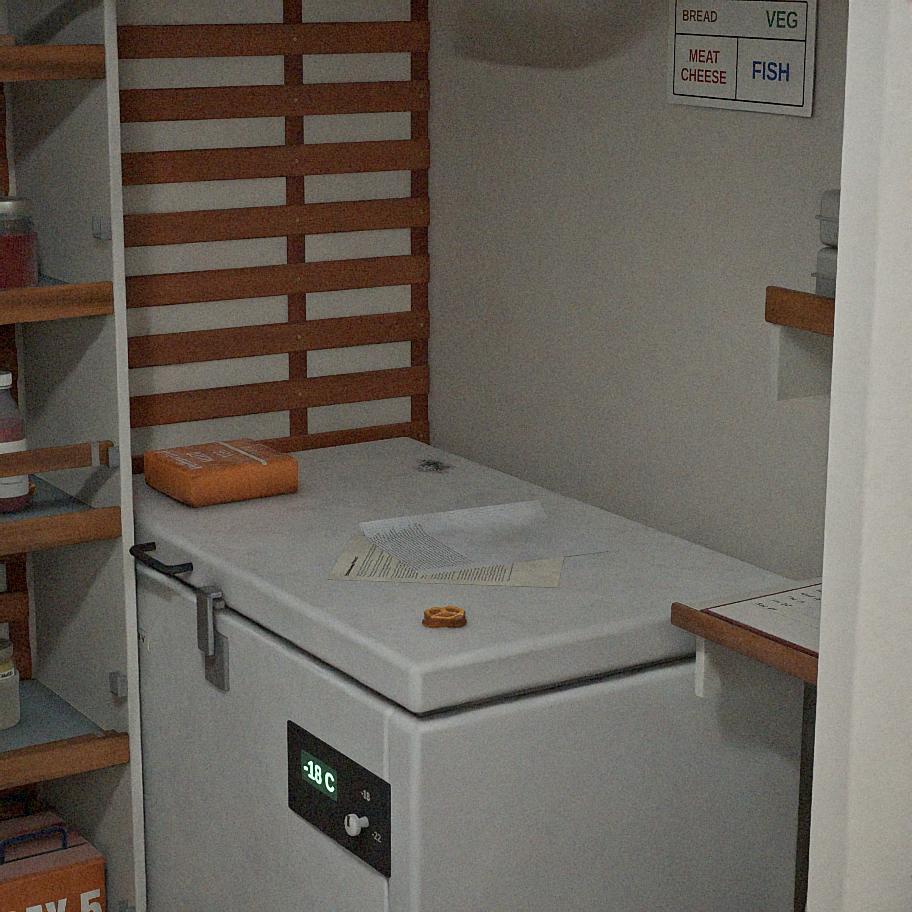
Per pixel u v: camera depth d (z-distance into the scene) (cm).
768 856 274.6
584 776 254.6
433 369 357.8
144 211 326.9
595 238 313.8
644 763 259.5
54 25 294.5
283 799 270.5
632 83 301.6
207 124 329.2
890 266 110.5
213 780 288.4
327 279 344.6
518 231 330.8
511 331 336.1
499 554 280.9
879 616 115.4
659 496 308.4
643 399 308.8
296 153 337.1
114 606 302.7
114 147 284.2
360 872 254.9
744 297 286.6
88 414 301.9
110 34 280.6
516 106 327.0
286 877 272.6
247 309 339.3
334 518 298.8
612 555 281.0
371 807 249.1
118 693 301.5
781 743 271.7
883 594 115.2
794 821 275.9
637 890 263.2
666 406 304.3
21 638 331.0
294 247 340.9
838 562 115.3
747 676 259.6
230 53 327.8
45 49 276.2
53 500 307.4
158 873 309.4
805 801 289.0
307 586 266.9
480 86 334.8
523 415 336.2
